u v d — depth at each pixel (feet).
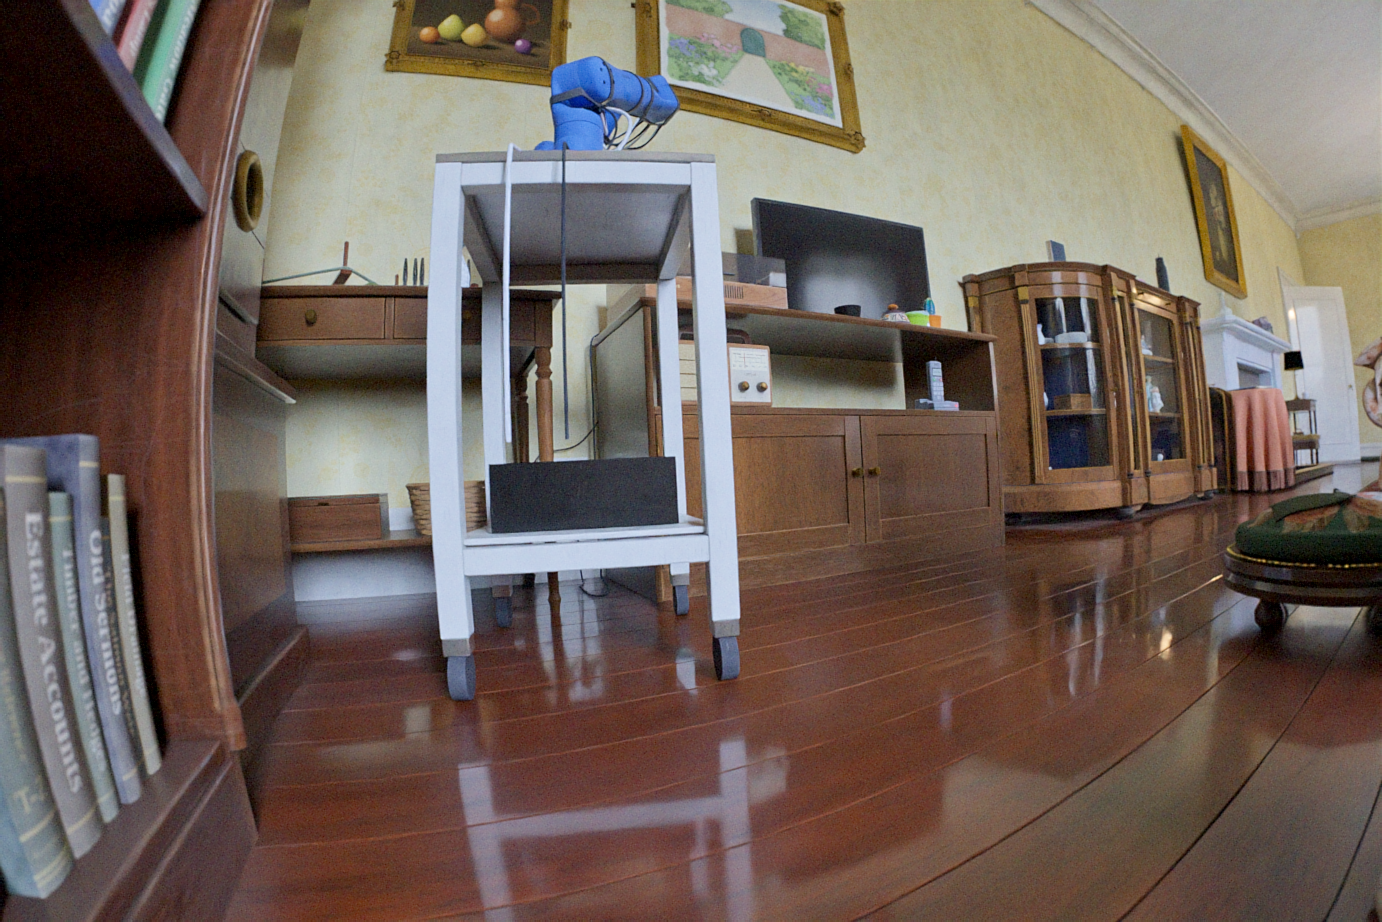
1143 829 1.143
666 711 2.325
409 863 1.242
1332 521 1.999
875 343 6.320
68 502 0.776
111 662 0.845
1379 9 7.065
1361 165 14.215
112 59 0.619
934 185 8.293
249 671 1.933
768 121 6.878
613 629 3.729
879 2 8.137
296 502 3.748
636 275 4.017
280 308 3.475
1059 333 8.360
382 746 1.926
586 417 5.950
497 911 1.094
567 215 3.168
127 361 1.116
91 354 1.068
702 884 1.212
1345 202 17.334
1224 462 9.809
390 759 1.826
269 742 1.846
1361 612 2.152
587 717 2.276
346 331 3.674
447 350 2.438
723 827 1.458
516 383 5.383
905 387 7.587
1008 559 5.359
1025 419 7.801
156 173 0.951
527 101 5.743
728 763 1.842
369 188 5.058
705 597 4.642
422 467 5.256
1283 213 19.173
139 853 0.669
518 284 3.921
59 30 0.475
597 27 6.095
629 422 4.963
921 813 1.432
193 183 1.087
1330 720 1.323
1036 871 1.097
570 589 5.218
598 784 1.719
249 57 1.232
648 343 4.585
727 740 2.023
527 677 2.786
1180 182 13.031
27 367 0.978
